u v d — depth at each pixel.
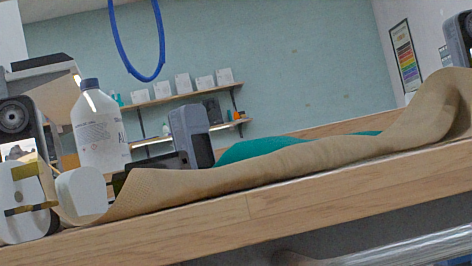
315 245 0.474
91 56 6.487
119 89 6.488
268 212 0.419
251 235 0.417
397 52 6.460
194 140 0.764
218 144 6.546
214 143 6.543
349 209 0.425
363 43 6.802
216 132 6.555
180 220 0.413
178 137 0.770
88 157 1.193
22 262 0.400
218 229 0.415
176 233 0.412
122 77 6.502
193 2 6.646
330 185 0.425
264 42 6.689
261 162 0.480
